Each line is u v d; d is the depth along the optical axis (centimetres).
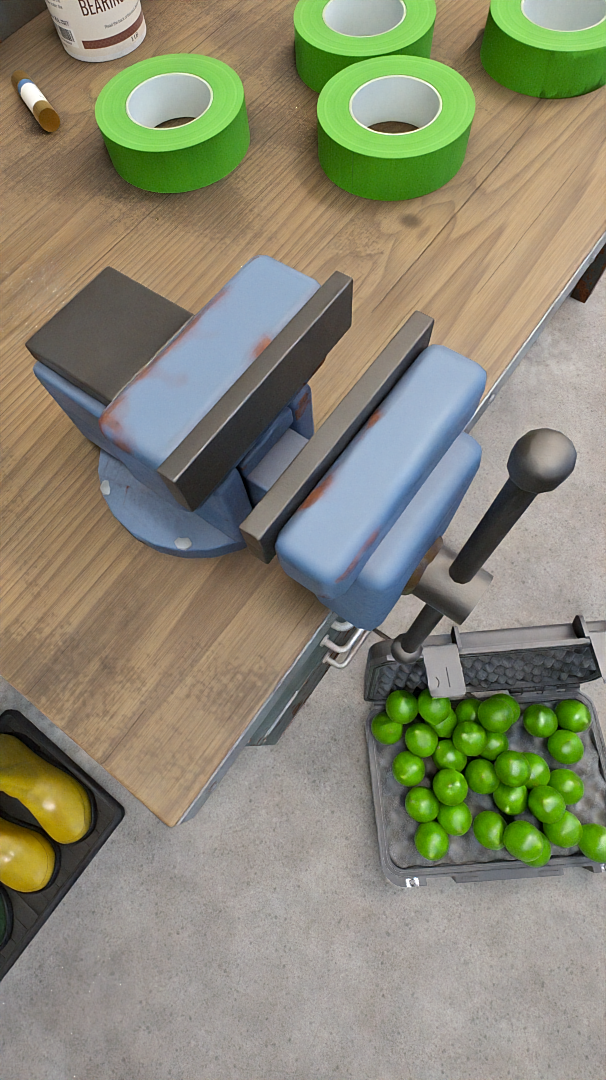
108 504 37.3
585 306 151.2
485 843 94.6
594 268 141.8
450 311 43.5
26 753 110.8
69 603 36.7
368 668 85.4
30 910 106.6
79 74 57.4
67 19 54.7
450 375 22.4
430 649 79.8
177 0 61.2
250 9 59.7
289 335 22.9
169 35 58.9
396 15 53.6
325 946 102.3
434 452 21.7
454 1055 95.6
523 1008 97.3
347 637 105.9
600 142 49.2
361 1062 96.0
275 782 112.9
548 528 128.9
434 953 101.0
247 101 54.2
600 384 142.0
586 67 49.3
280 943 102.9
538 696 107.4
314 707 117.7
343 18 55.0
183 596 36.4
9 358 44.5
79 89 56.5
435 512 23.2
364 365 42.1
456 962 100.3
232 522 30.9
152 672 34.7
